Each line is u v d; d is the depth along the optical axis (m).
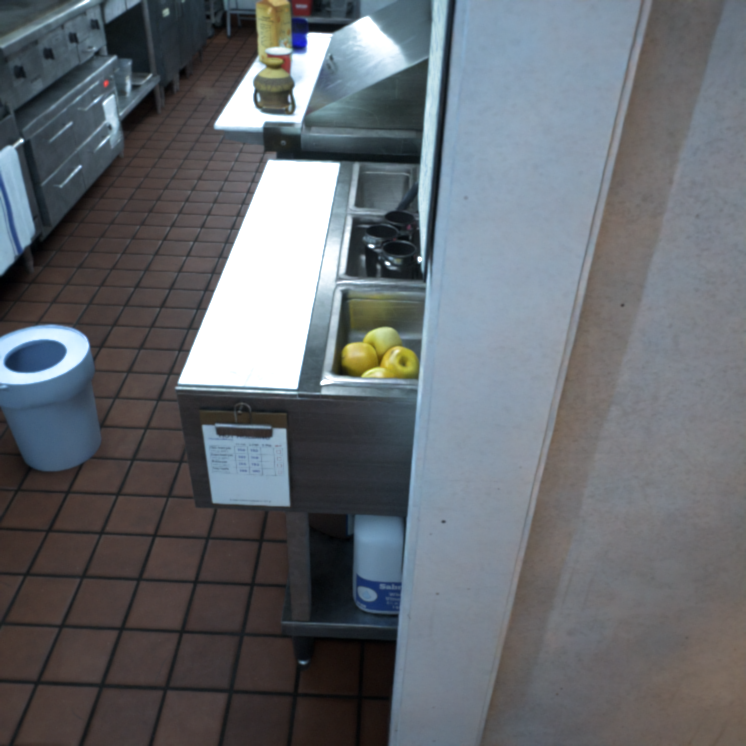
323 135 2.176
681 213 0.810
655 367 0.935
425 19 2.497
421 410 0.878
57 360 2.342
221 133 4.809
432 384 0.849
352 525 1.808
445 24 0.626
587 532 1.122
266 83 2.191
